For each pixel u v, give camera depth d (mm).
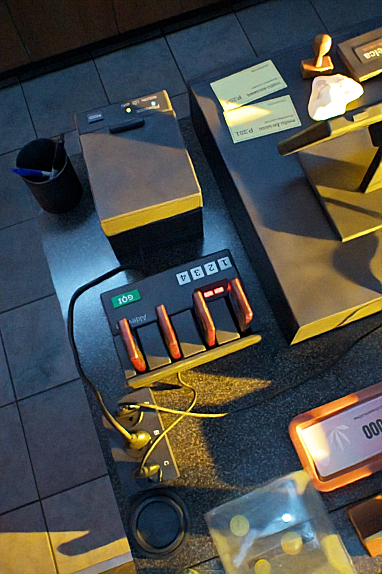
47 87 2097
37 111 2061
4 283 1822
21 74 2128
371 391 714
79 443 1623
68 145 1997
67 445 1623
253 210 713
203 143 844
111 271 808
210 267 755
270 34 2116
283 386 739
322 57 771
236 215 788
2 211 1918
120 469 679
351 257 681
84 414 1652
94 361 769
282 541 667
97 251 828
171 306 742
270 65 792
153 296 749
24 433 1646
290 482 697
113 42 2143
